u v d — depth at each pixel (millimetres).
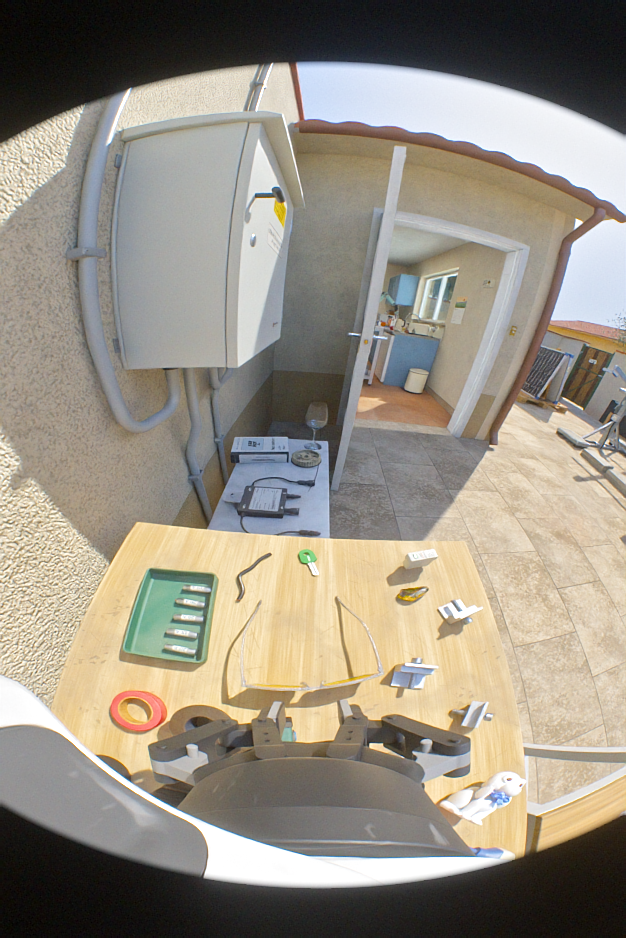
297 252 1315
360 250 1295
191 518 802
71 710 148
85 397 316
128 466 460
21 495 226
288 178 267
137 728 148
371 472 1824
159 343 356
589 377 4354
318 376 2048
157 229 214
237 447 1014
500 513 1565
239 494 818
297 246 1279
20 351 183
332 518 1440
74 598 297
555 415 3757
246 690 229
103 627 262
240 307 332
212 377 684
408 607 345
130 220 192
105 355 300
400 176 431
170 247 240
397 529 1405
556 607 977
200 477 773
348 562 409
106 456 391
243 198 191
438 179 780
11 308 145
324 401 2216
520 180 569
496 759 132
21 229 87
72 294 215
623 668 602
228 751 75
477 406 2189
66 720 133
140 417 476
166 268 265
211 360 384
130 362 376
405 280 3712
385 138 436
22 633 184
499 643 288
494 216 951
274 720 105
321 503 856
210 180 161
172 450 639
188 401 585
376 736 89
